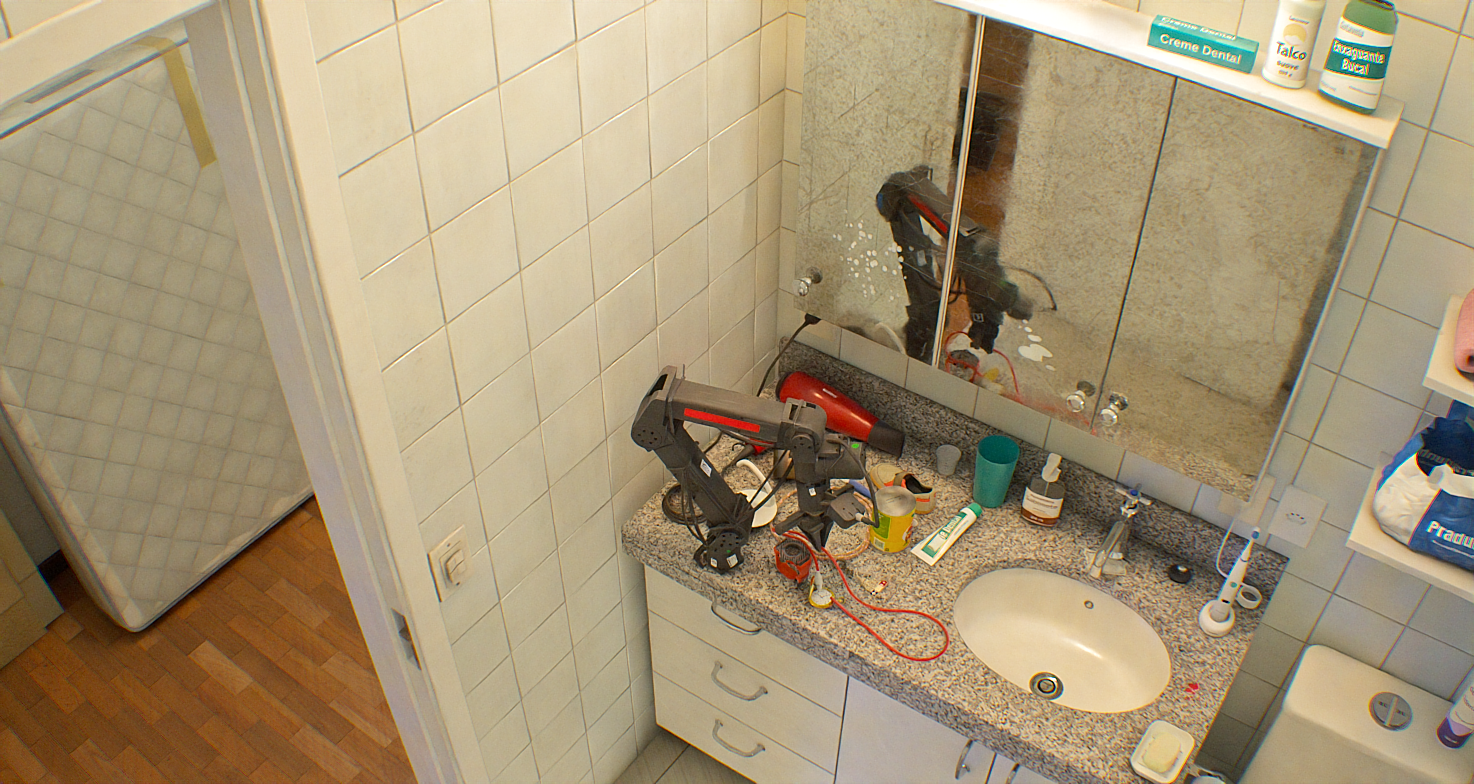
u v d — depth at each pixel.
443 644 1.969
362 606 1.964
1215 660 2.071
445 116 1.531
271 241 1.429
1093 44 1.670
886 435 2.425
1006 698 2.019
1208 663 2.066
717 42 1.982
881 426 2.434
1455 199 1.603
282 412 3.290
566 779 2.597
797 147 2.288
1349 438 1.922
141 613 3.035
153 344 2.893
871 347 2.464
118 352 2.813
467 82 1.538
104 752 2.797
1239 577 2.040
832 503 2.009
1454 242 1.637
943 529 2.284
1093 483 2.284
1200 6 1.687
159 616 3.096
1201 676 2.045
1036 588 2.308
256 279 1.535
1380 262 1.729
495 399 1.860
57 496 2.760
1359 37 1.476
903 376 2.456
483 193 1.652
